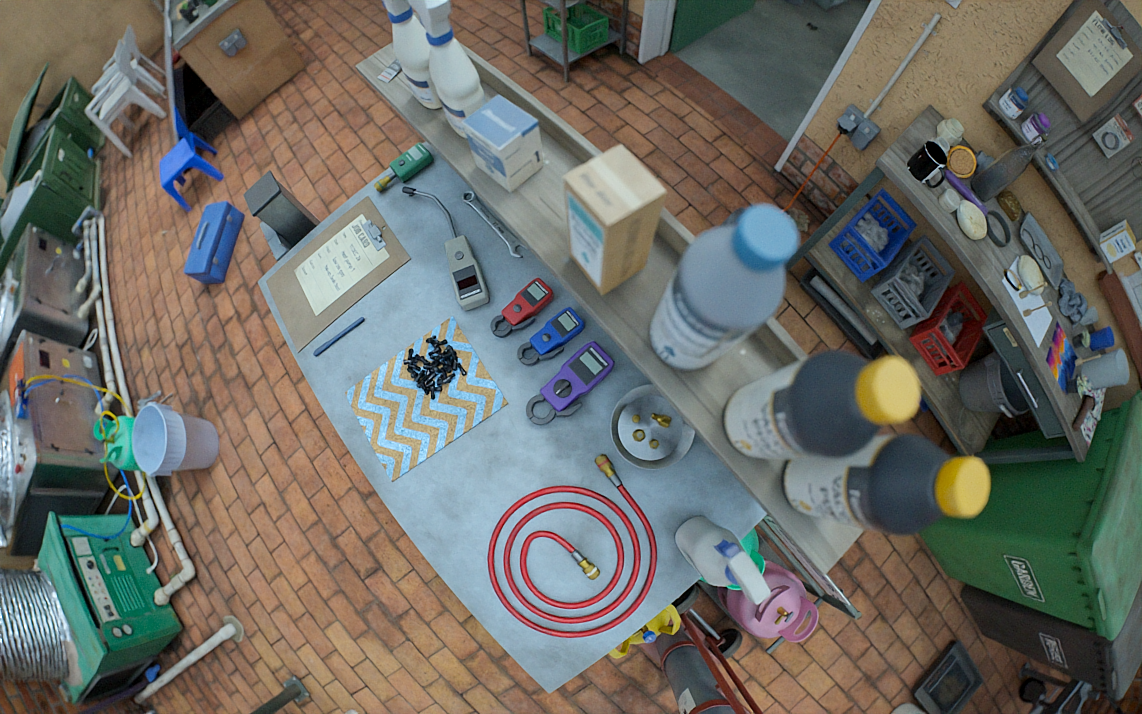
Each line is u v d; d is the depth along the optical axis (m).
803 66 2.071
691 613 1.433
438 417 0.772
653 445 0.735
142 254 1.905
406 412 0.775
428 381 0.777
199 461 1.480
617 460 0.751
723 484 0.735
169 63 1.394
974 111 0.853
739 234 0.250
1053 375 0.761
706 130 1.932
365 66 0.623
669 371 0.483
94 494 1.420
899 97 1.071
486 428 0.769
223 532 1.513
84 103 2.006
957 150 0.846
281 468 1.589
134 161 2.147
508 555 0.705
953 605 1.345
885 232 1.405
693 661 1.090
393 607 1.453
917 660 1.295
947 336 1.267
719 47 2.097
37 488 0.988
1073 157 0.605
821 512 0.364
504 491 0.742
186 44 1.408
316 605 1.447
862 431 0.252
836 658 1.342
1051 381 0.757
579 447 0.758
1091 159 0.547
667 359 0.462
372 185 0.903
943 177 0.818
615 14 1.879
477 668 1.393
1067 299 0.796
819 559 0.425
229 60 1.723
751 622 1.098
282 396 1.664
